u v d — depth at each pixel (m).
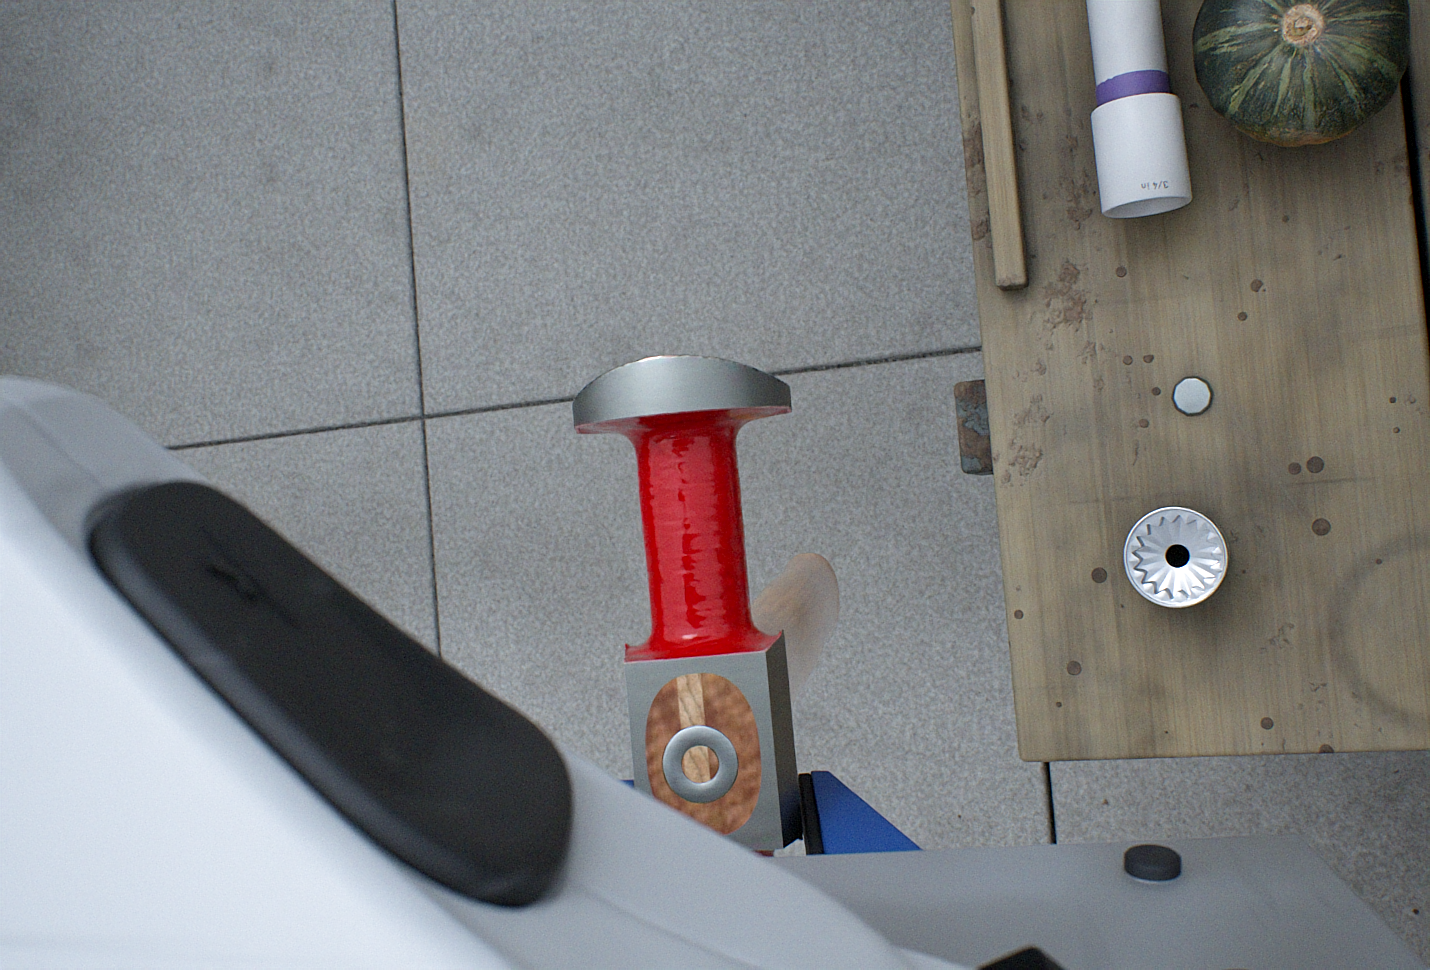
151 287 1.701
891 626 1.397
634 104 1.502
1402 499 0.559
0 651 0.071
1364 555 0.563
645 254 1.493
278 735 0.072
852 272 1.420
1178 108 0.564
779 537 1.437
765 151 1.453
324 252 1.623
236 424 1.655
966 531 1.375
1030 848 0.170
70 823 0.069
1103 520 0.596
